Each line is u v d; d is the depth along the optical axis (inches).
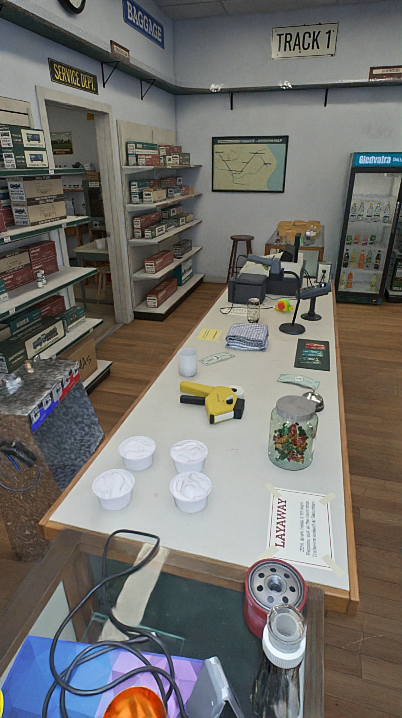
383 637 61.38
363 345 158.76
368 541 76.85
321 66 184.19
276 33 183.15
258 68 190.71
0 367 95.93
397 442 103.90
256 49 187.76
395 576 70.36
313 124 194.63
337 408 52.61
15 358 97.50
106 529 35.36
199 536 34.68
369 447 102.11
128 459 41.28
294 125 196.84
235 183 214.92
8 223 97.99
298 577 26.37
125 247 170.49
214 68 195.30
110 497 36.36
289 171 206.05
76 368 72.83
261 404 53.51
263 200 215.24
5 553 74.66
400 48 174.41
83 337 119.14
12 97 100.77
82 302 208.07
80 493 39.20
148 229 171.28
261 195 214.43
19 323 105.71
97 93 136.72
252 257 72.64
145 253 190.12
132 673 24.04
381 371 139.06
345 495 38.89
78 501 38.28
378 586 68.72
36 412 60.02
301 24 179.47
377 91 182.81
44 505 65.64
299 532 35.01
